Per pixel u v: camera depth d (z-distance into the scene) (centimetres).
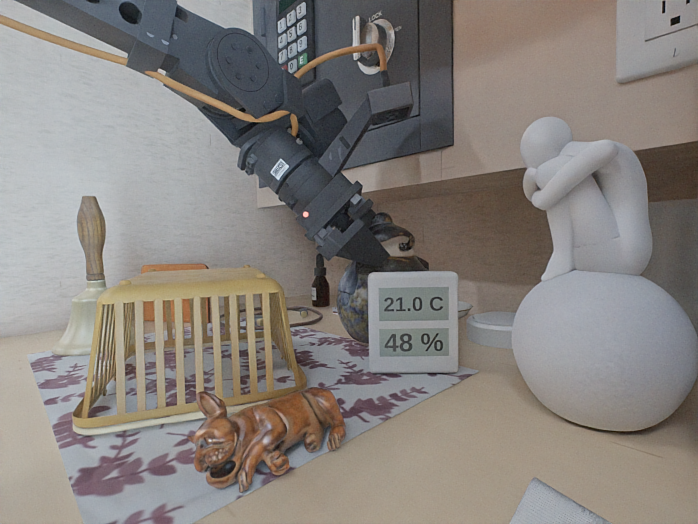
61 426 22.5
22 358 36.8
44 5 26.9
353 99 49.3
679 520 14.1
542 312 21.2
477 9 36.9
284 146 36.6
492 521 14.3
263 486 16.6
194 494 16.1
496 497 15.6
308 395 20.6
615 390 18.5
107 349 26.1
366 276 36.1
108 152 52.8
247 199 67.7
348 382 28.4
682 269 37.0
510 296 49.5
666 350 18.0
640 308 18.8
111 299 22.0
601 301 19.4
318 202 35.2
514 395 25.6
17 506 15.7
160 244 57.8
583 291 20.2
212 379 29.7
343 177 35.2
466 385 27.5
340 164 37.7
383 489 16.3
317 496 15.9
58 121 48.9
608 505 15.0
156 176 57.2
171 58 31.1
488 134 36.8
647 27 27.1
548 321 20.6
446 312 29.0
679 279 37.2
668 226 37.6
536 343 21.0
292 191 36.9
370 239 33.7
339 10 50.3
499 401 24.7
